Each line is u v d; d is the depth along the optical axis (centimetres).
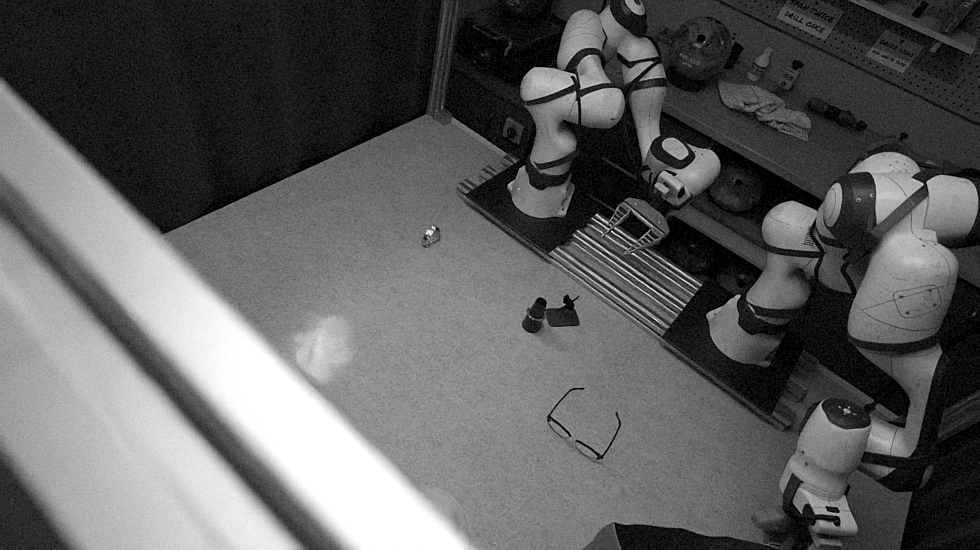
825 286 113.8
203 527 8.1
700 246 242.0
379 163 162.8
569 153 140.8
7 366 8.9
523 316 136.1
